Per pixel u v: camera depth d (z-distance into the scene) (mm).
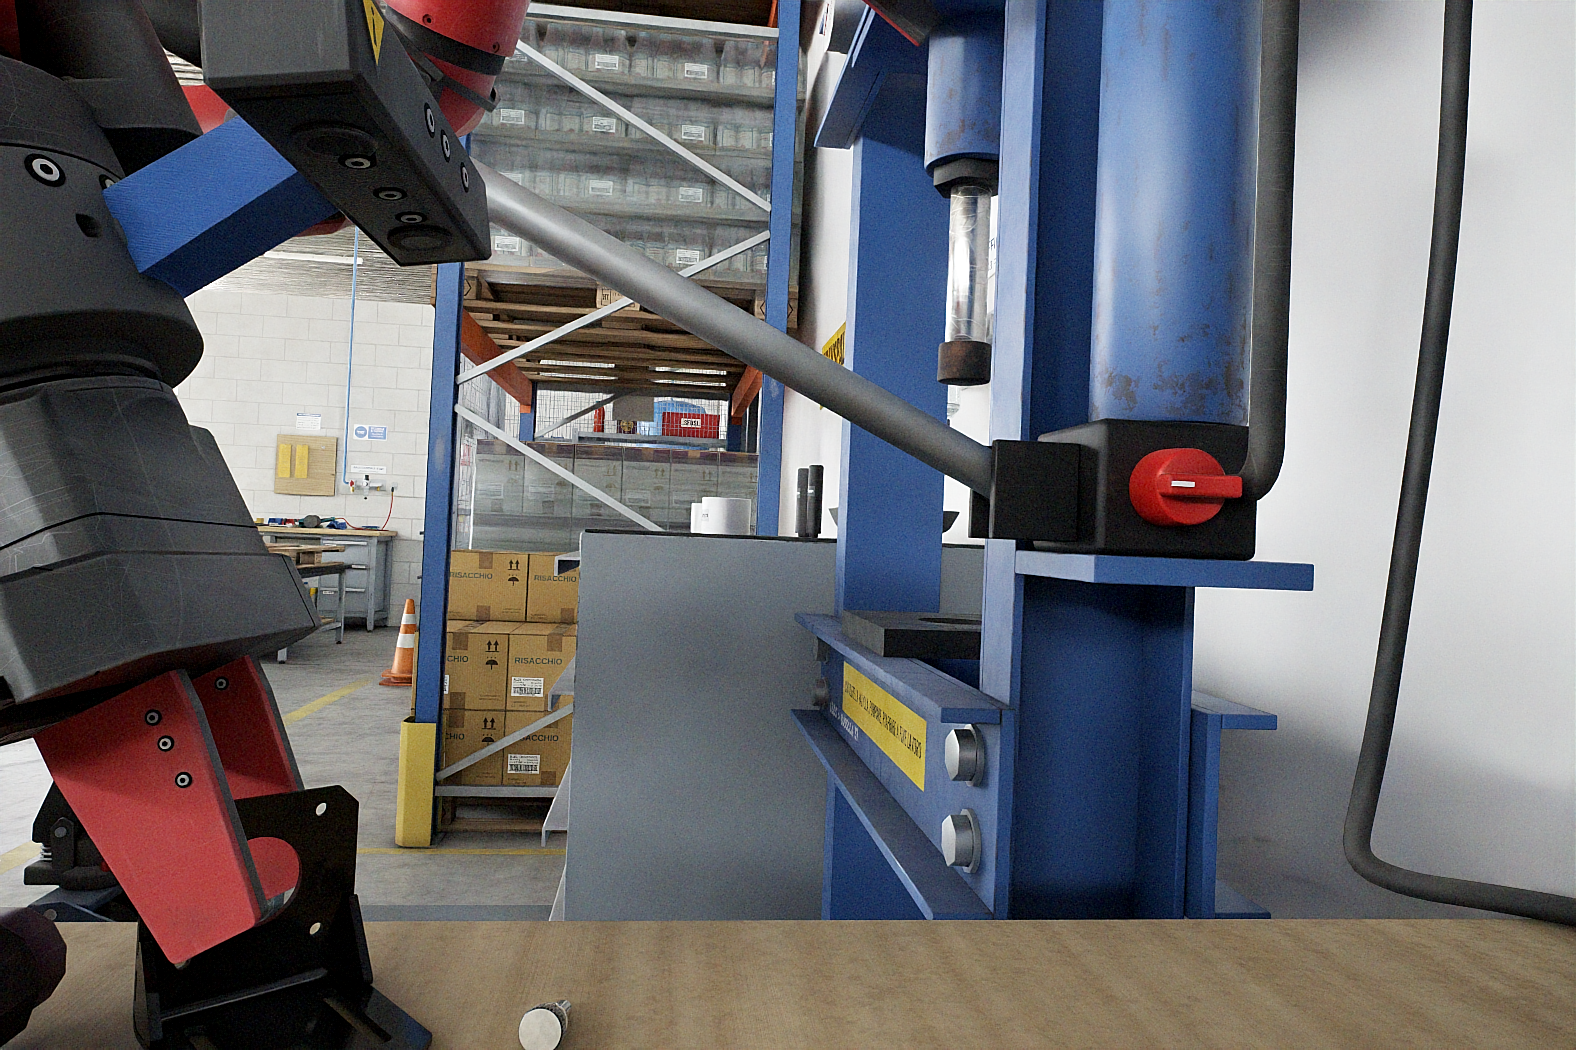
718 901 1105
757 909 1110
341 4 200
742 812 1110
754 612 1114
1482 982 300
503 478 4207
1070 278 583
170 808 228
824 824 1120
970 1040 252
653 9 4099
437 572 3149
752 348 456
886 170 1036
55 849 2043
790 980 281
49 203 230
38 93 240
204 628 229
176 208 245
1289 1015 273
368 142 226
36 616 195
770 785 1114
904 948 307
